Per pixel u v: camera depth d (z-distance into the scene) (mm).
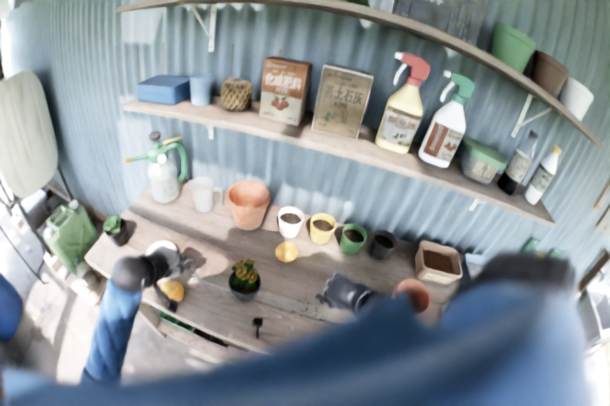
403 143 594
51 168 1026
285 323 626
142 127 927
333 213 980
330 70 525
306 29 594
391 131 584
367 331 123
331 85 547
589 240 685
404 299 142
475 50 356
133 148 1030
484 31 462
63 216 1002
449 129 537
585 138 477
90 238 1206
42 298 932
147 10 612
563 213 670
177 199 919
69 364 726
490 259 166
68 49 728
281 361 104
